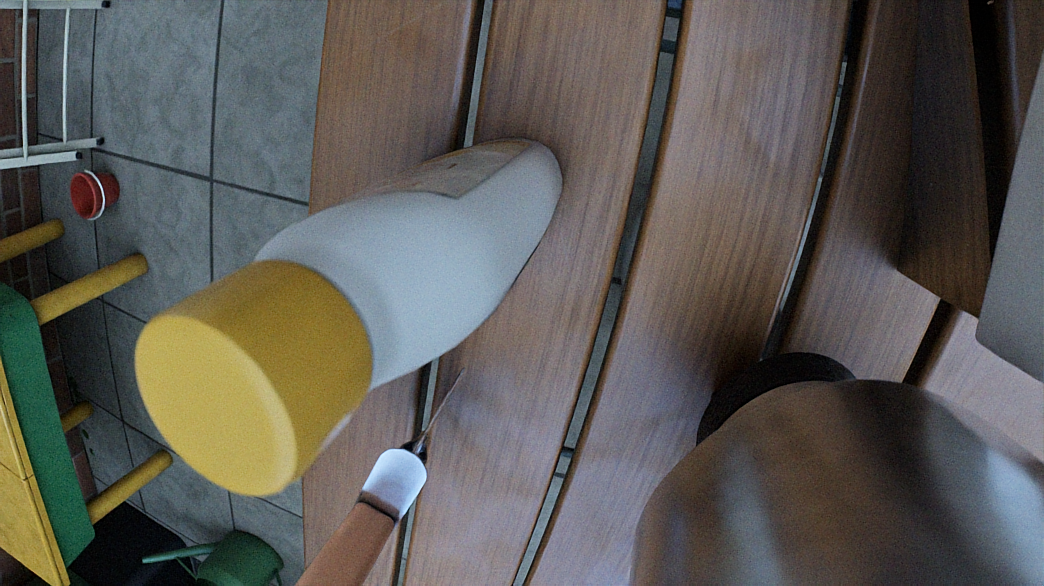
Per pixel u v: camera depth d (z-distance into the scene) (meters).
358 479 0.293
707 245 0.204
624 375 0.228
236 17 1.079
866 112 0.170
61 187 1.413
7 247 1.246
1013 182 0.109
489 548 0.277
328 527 0.315
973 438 0.091
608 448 0.239
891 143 0.169
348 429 0.285
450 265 0.109
